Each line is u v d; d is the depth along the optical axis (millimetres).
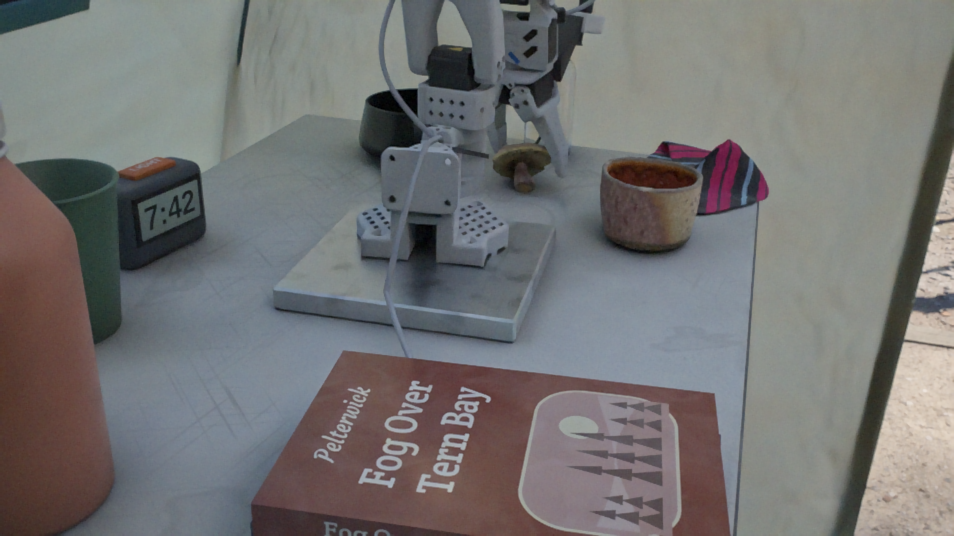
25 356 369
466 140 683
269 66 1123
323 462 398
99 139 888
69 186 574
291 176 839
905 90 928
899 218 980
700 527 367
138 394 512
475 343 575
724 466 469
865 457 1102
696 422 433
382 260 642
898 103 935
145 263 656
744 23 948
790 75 951
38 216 368
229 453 467
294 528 374
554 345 575
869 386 1067
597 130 1038
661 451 412
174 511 426
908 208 973
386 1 1044
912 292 1008
